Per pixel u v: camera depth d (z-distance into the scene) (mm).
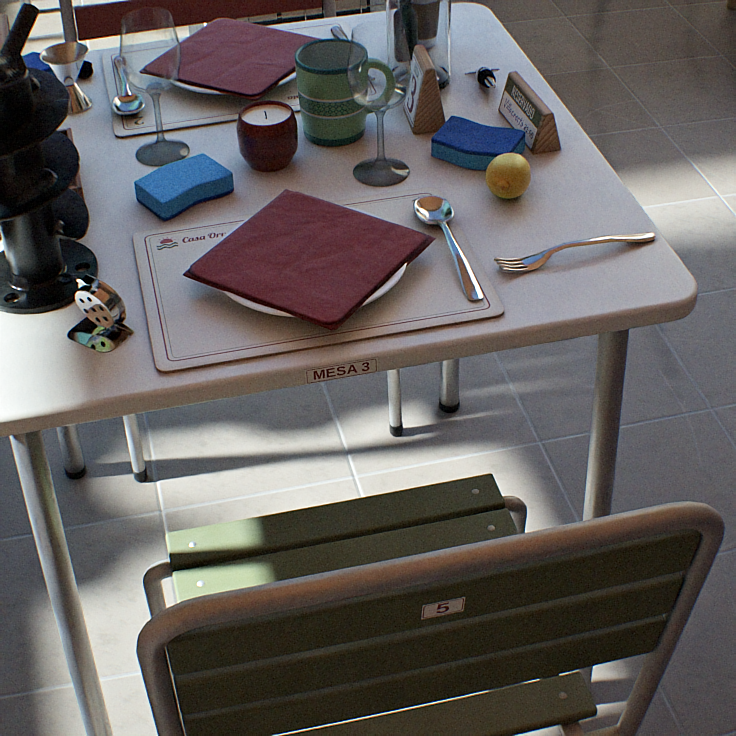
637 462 2284
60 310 1406
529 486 2246
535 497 2226
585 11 3714
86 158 1654
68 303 1413
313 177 1600
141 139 1686
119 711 1903
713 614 2015
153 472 2295
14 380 1317
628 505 2204
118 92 1781
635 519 1004
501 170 1517
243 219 1524
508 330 1361
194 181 1549
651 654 1210
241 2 2253
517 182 1518
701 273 2711
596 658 1174
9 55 1296
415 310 1382
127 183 1603
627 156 3079
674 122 3204
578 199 1549
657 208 2904
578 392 2431
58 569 1490
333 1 2287
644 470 2268
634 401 2407
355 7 2783
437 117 1665
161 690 1017
